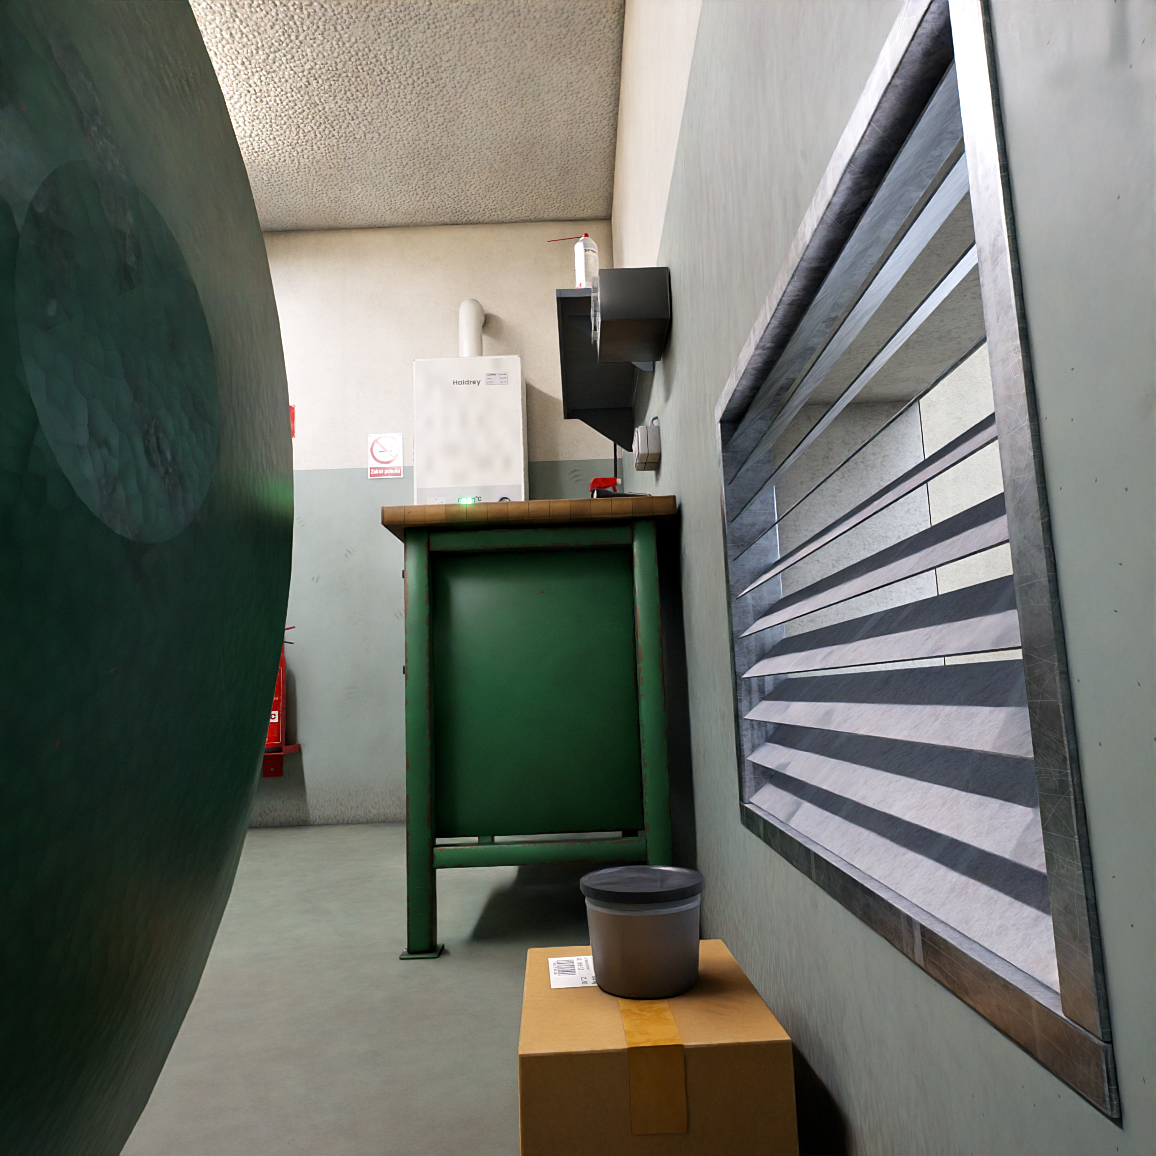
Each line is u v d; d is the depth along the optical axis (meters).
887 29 0.541
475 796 1.657
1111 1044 0.346
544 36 2.672
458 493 3.229
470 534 1.685
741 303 1.022
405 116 3.013
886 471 1.203
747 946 1.138
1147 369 0.310
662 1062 0.708
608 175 3.400
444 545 1.681
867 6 0.574
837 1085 0.740
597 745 1.671
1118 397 0.327
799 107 0.745
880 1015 0.622
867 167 0.617
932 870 0.576
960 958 0.475
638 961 0.818
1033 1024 0.399
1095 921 0.352
